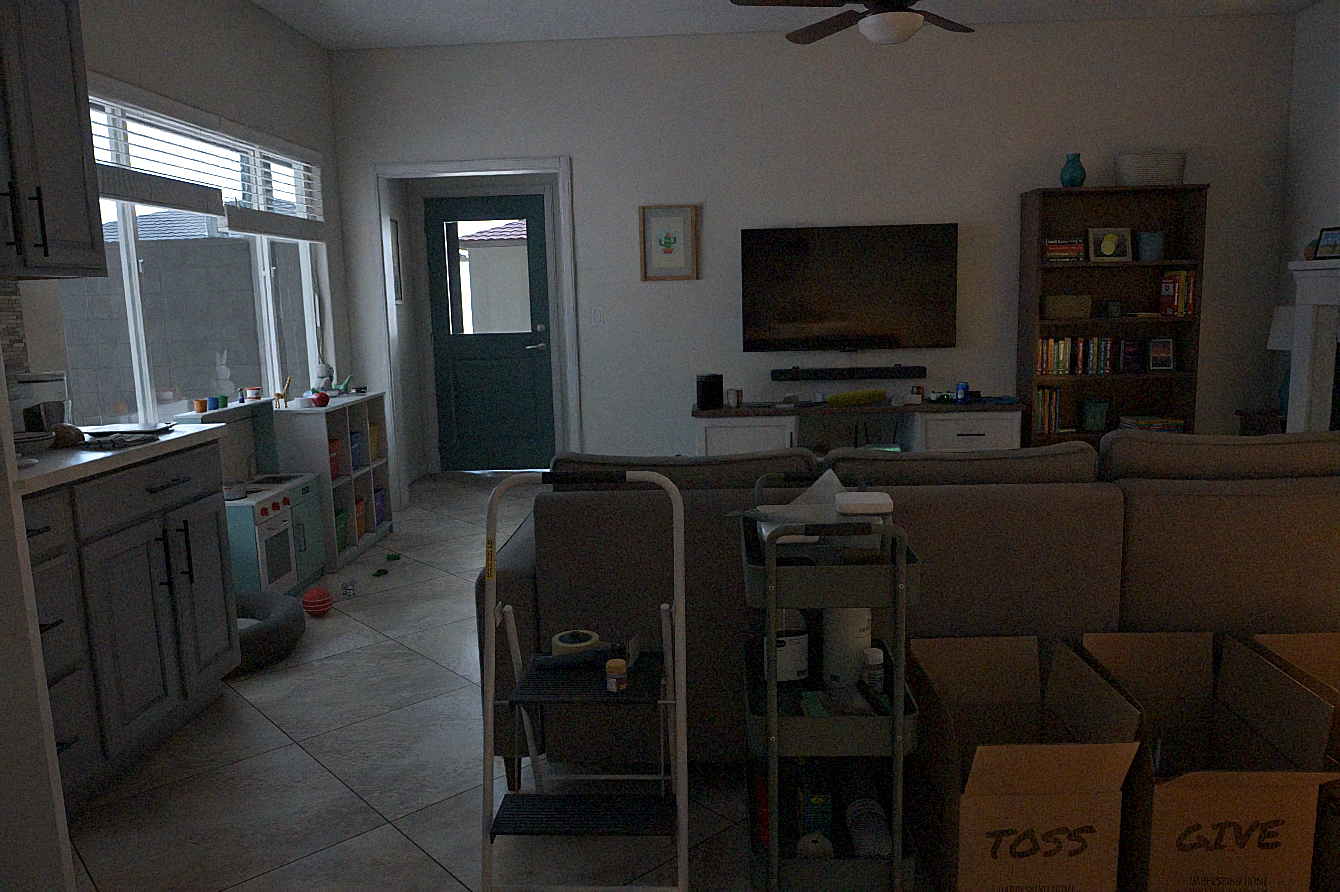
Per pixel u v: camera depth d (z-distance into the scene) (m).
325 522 4.542
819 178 5.489
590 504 2.327
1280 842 1.850
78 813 2.444
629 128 5.497
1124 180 5.193
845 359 5.643
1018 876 1.862
